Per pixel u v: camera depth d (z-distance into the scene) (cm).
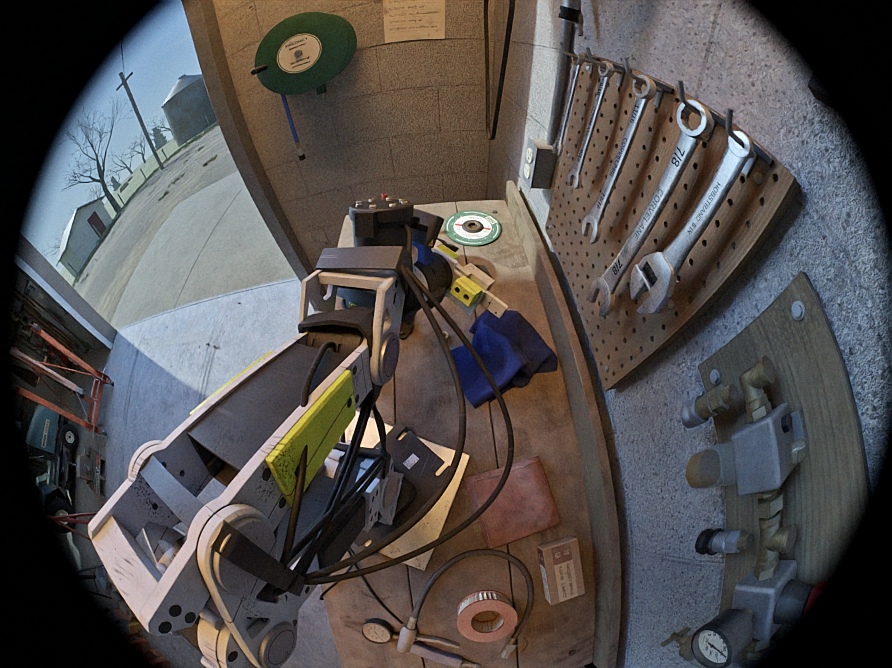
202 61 26.8
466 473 43.4
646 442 30.4
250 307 170.7
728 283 15.6
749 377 11.1
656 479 27.1
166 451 7.7
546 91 41.1
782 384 9.4
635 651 15.4
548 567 31.9
